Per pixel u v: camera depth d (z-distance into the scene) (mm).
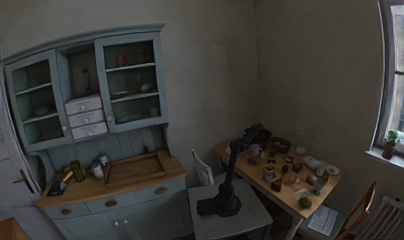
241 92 1845
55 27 872
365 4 592
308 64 1256
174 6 1286
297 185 1027
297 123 1512
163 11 1258
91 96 931
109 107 987
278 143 1597
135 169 1205
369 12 592
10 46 672
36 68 859
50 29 853
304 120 1426
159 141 1509
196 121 1673
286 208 953
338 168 1050
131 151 1406
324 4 909
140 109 1367
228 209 911
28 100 840
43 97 945
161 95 1131
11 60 553
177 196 1208
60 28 898
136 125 1099
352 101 940
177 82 1487
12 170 660
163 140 1524
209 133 1779
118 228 1034
